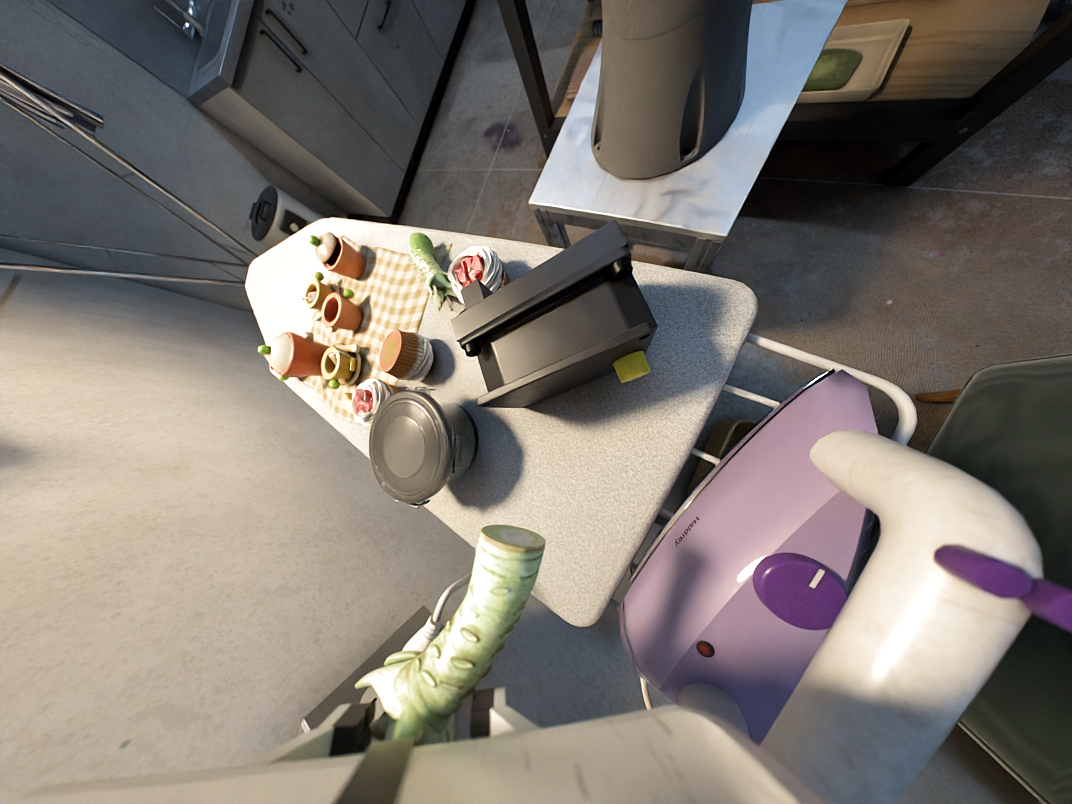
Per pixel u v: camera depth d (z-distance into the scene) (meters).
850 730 0.079
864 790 0.074
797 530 0.133
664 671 0.157
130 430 0.365
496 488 0.280
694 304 0.207
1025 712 0.312
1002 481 0.427
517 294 0.174
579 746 0.060
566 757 0.057
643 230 0.424
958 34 0.541
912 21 0.575
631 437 0.224
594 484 0.236
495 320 0.180
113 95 0.933
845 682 0.084
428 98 1.469
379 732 0.093
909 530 0.085
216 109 1.070
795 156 0.818
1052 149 0.582
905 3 0.581
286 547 0.304
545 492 0.256
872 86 0.602
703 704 0.137
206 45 0.997
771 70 0.332
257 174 1.355
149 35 0.939
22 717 0.137
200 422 0.447
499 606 0.099
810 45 0.313
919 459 0.096
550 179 0.474
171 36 0.977
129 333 0.651
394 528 0.406
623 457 0.226
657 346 0.218
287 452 0.471
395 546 0.373
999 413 0.465
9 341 0.429
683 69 0.278
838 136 0.665
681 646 0.155
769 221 0.845
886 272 0.715
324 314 0.377
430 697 0.090
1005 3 0.509
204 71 0.943
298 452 0.485
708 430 0.902
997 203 0.622
